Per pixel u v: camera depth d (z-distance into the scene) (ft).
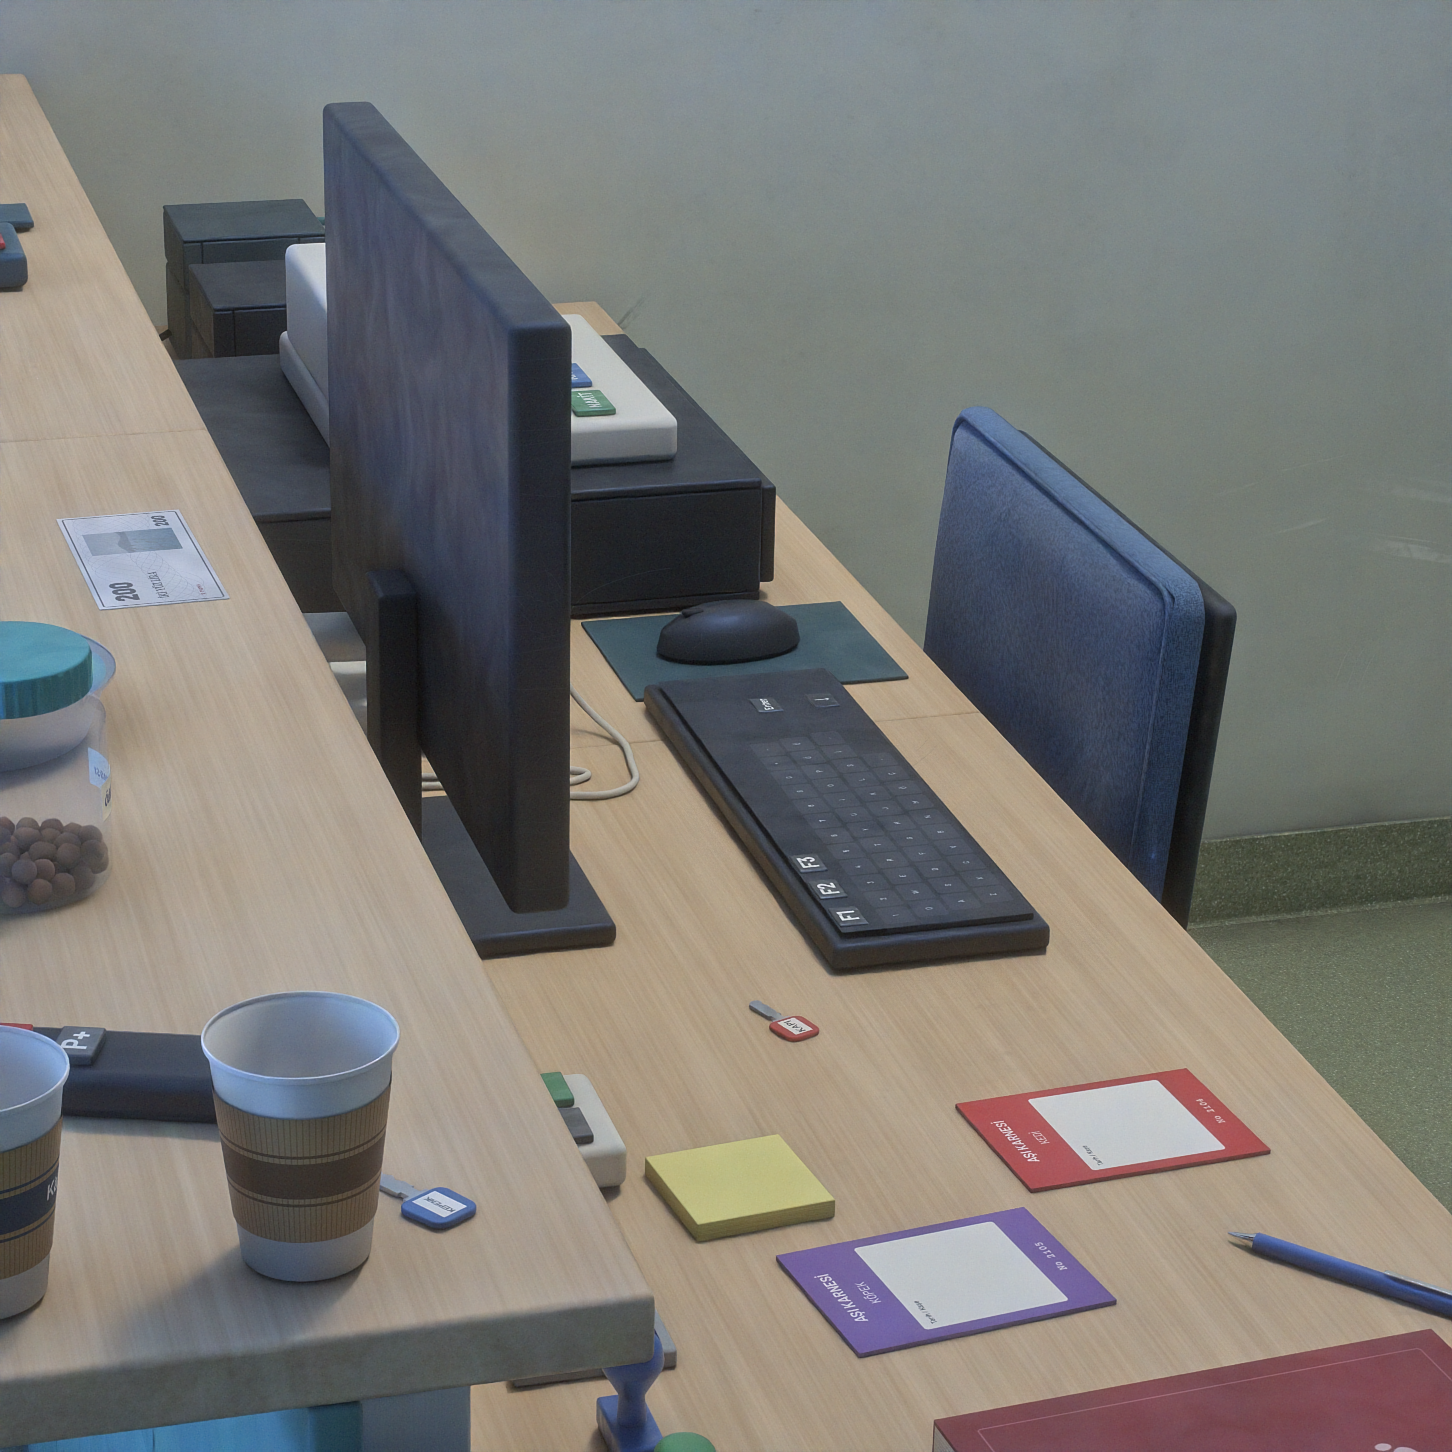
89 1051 4.867
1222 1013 7.008
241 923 5.435
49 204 9.430
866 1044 6.858
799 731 8.101
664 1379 5.769
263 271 10.315
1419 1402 5.639
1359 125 12.226
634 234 11.674
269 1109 4.355
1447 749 13.215
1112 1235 6.215
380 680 7.207
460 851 7.530
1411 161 12.326
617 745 8.200
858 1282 6.037
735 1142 6.424
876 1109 6.619
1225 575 12.707
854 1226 6.226
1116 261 12.164
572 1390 5.734
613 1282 4.498
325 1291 4.465
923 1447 5.604
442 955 5.346
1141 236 12.156
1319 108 12.163
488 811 6.670
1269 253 12.306
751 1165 6.348
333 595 8.744
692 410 9.444
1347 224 12.346
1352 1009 12.572
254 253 10.643
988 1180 6.384
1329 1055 12.247
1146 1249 6.173
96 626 6.581
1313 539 12.750
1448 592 12.977
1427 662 13.059
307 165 11.305
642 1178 6.367
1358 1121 6.612
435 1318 4.413
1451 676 13.107
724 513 8.943
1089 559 8.069
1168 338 12.318
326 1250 4.456
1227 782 13.013
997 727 8.608
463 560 6.696
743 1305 5.981
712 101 11.584
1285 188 12.235
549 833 6.521
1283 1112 6.638
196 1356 4.333
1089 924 7.369
